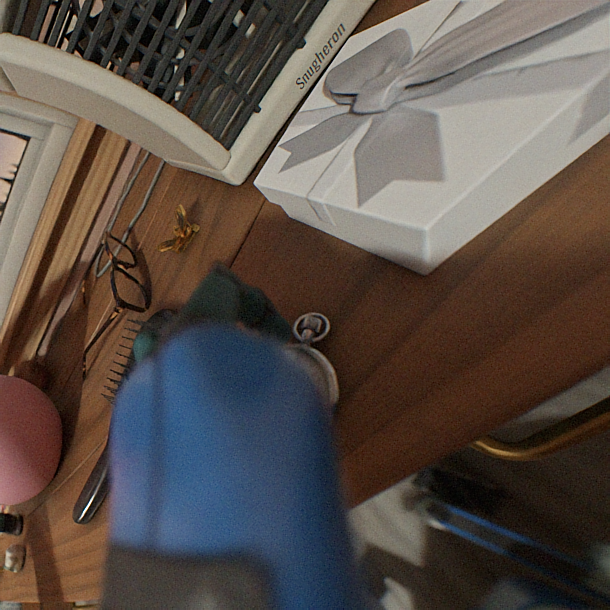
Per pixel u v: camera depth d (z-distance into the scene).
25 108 0.306
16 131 0.363
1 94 0.285
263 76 0.058
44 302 0.493
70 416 0.357
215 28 0.057
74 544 0.235
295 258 0.083
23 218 0.454
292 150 0.053
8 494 0.293
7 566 0.338
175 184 0.206
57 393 0.439
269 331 0.075
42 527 0.329
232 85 0.062
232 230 0.131
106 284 0.348
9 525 0.404
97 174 0.336
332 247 0.061
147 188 0.269
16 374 0.487
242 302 0.068
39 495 0.381
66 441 0.345
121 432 0.051
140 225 0.276
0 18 0.054
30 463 0.292
